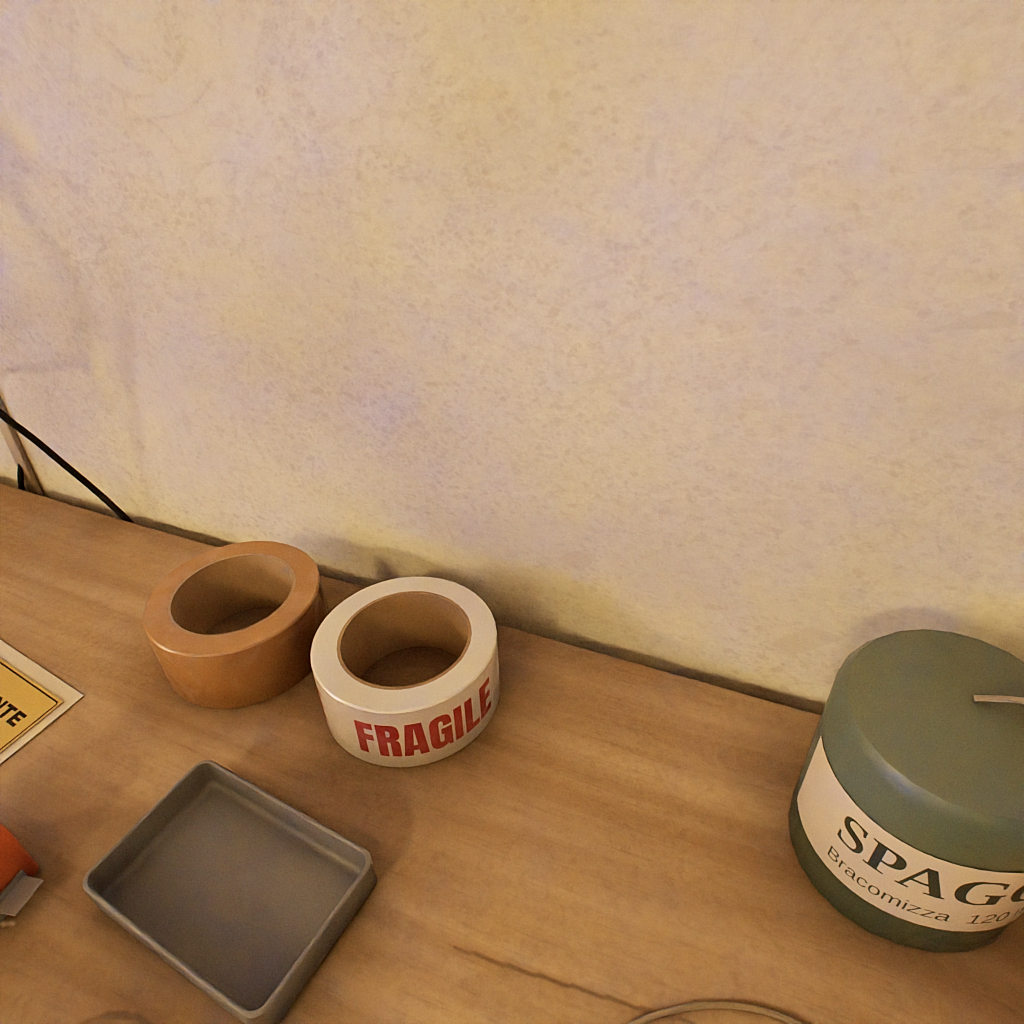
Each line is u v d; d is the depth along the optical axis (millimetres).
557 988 300
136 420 554
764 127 282
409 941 319
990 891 268
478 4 297
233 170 392
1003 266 274
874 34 251
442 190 352
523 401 402
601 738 407
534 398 398
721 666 455
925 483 337
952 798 255
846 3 249
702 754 396
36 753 406
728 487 381
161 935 318
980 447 317
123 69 382
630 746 402
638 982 301
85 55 387
